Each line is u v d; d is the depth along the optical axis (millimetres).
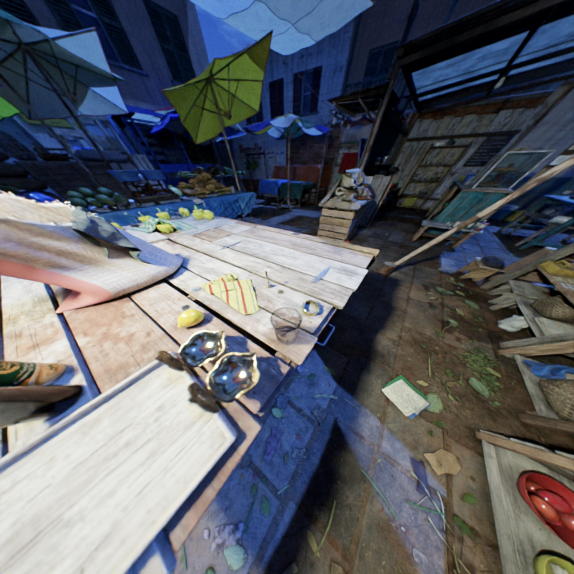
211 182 2566
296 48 1880
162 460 217
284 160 5180
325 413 749
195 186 2507
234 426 250
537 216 2289
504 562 453
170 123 3990
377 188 2424
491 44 1524
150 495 194
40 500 192
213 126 2704
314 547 487
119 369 322
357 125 3621
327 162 4571
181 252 766
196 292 520
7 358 342
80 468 212
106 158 2534
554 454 491
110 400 274
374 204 2612
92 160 2498
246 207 2764
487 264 1440
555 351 780
